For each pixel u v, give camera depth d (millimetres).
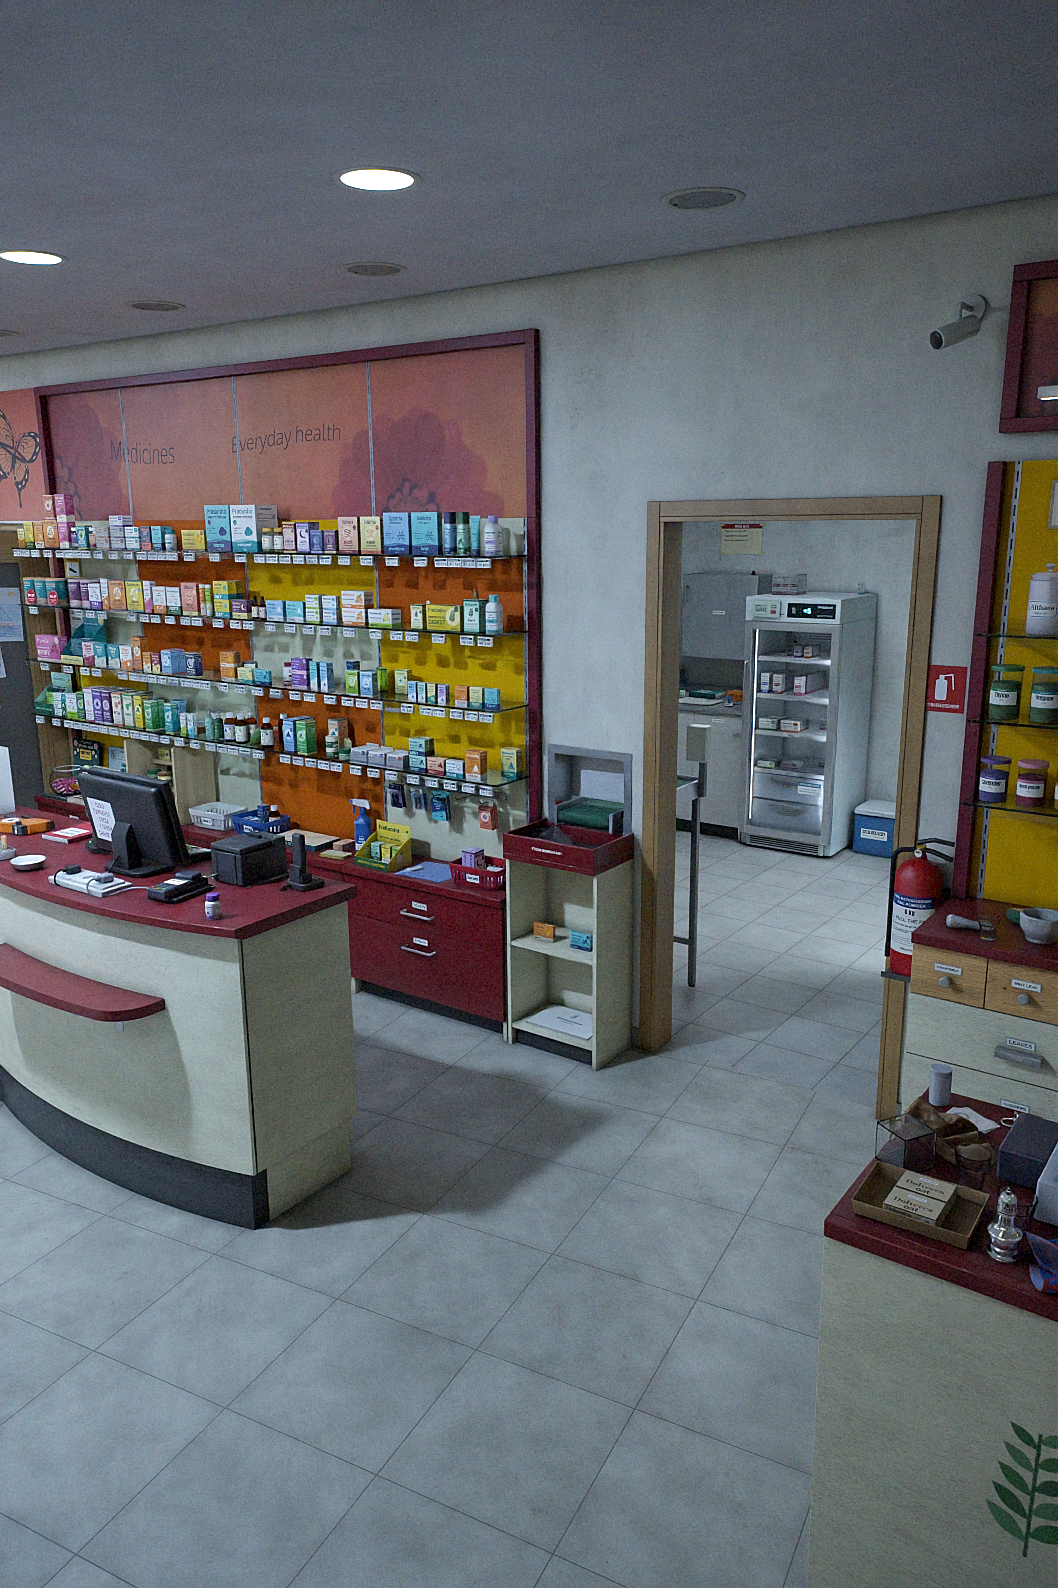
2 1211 3680
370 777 5365
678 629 4405
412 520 4616
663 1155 3954
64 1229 3581
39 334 5618
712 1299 3231
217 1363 3008
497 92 2467
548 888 4853
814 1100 4319
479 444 4638
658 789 4445
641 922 4613
